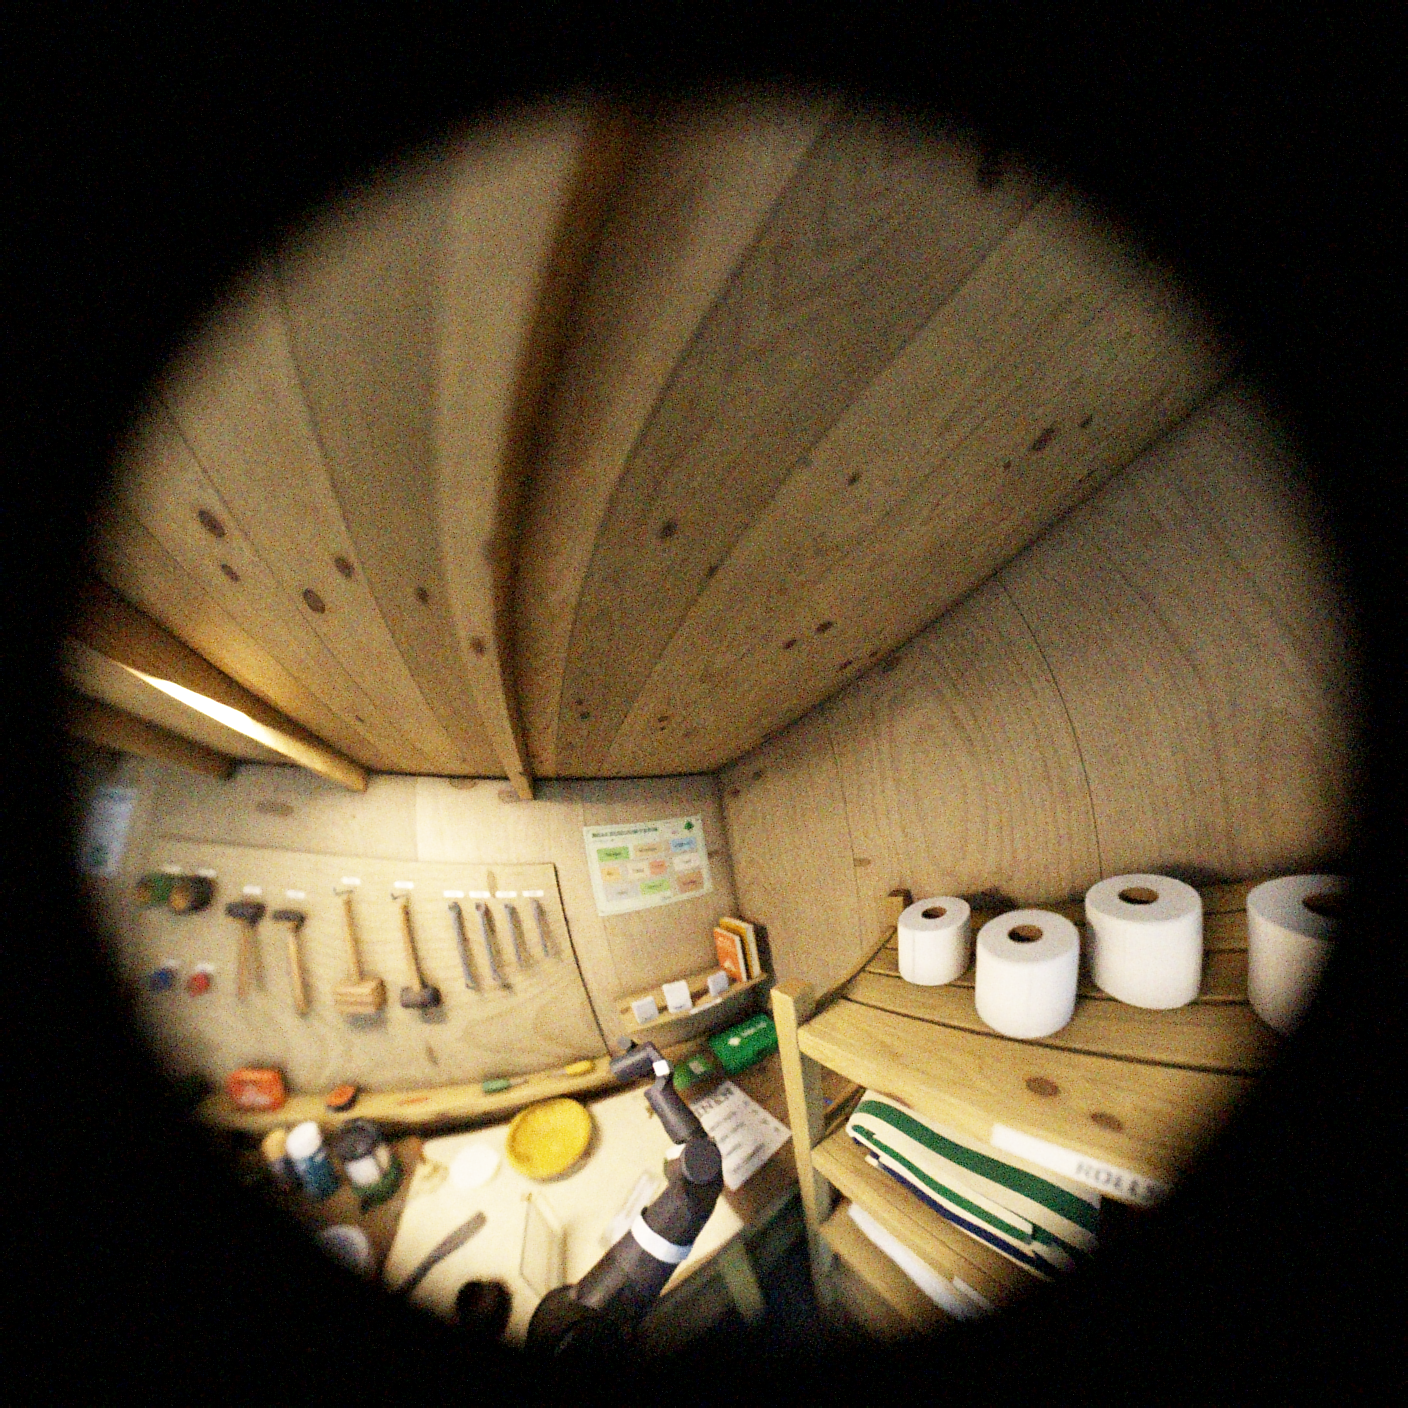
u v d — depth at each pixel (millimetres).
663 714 555
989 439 103
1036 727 259
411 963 265
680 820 941
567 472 138
